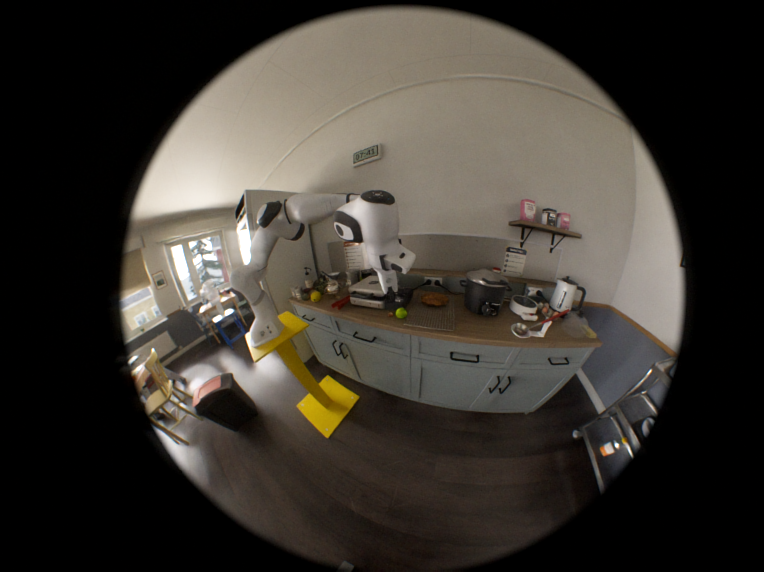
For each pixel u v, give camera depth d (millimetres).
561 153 306
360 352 832
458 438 629
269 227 332
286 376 1072
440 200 802
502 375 529
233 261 1823
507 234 731
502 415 699
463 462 459
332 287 855
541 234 626
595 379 426
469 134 521
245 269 358
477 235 807
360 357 861
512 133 404
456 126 517
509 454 406
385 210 226
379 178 855
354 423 771
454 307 730
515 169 525
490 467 374
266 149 675
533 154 417
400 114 562
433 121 541
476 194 704
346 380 1160
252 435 397
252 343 424
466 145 569
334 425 721
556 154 331
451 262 948
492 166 579
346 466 453
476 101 360
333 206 370
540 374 447
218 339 1165
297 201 307
